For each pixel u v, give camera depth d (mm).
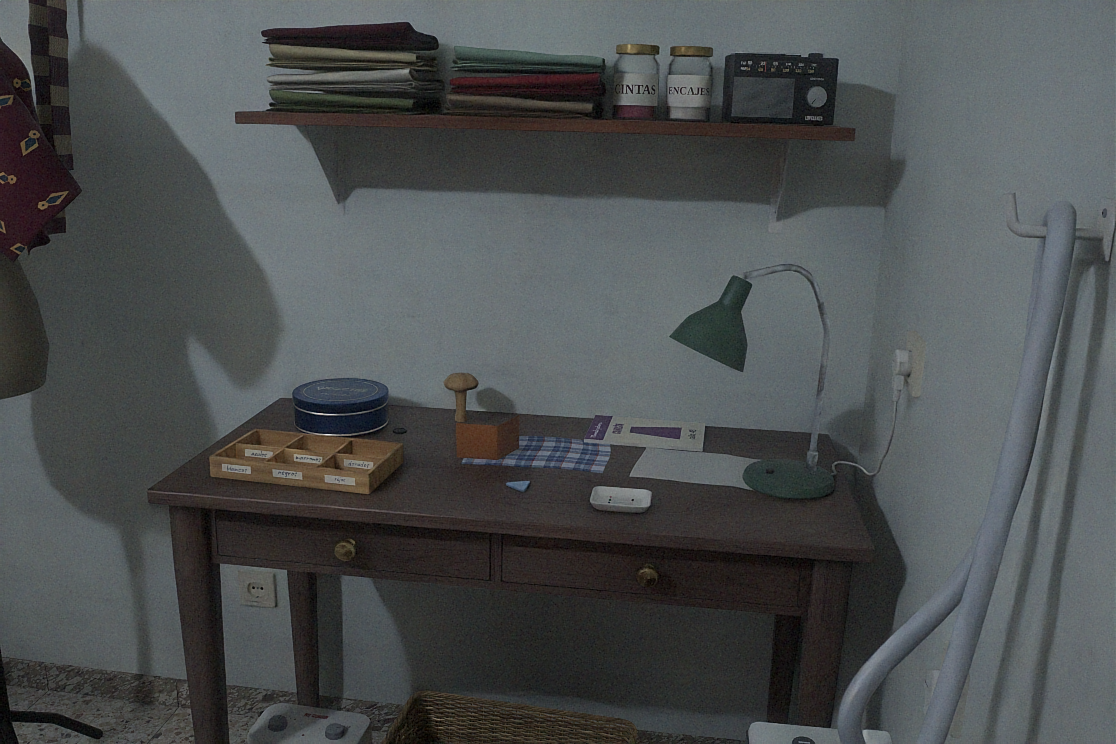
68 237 2004
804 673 1462
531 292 1897
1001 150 1101
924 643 1306
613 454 1726
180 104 1900
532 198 1852
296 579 2029
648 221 1832
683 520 1456
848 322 1827
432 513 1458
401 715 1917
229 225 1948
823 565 1413
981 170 1176
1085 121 861
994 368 1084
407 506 1480
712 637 2027
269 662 2195
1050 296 776
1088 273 838
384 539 1517
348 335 1972
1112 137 801
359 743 1777
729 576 1453
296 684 2099
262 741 1768
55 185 1511
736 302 1480
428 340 1951
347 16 1814
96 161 1954
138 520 2150
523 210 1860
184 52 1873
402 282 1928
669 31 1743
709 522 1451
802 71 1597
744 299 1486
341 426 1766
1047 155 953
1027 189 1007
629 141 1800
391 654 2144
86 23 1885
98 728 2122
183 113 1904
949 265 1301
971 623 823
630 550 1464
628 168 1813
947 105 1355
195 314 2007
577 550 1476
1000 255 1085
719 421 1910
